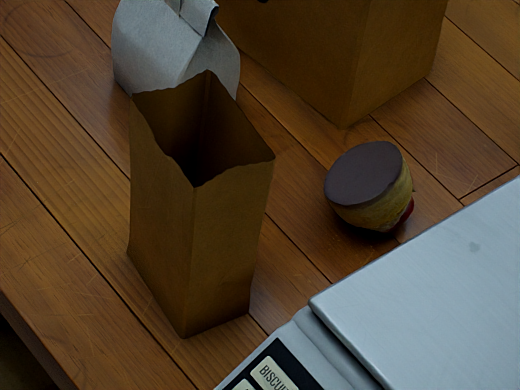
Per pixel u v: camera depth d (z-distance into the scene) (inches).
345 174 51.73
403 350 43.72
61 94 55.41
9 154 53.18
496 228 47.25
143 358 48.02
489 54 59.36
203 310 48.16
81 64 56.56
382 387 43.63
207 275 46.83
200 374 47.84
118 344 48.27
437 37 56.74
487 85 58.14
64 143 53.81
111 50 54.88
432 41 56.64
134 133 45.41
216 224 45.00
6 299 49.16
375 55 54.04
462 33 60.00
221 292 48.17
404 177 50.79
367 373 43.90
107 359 47.85
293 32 54.68
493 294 45.47
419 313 44.69
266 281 50.61
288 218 52.57
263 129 55.31
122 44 53.59
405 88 57.52
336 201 50.92
